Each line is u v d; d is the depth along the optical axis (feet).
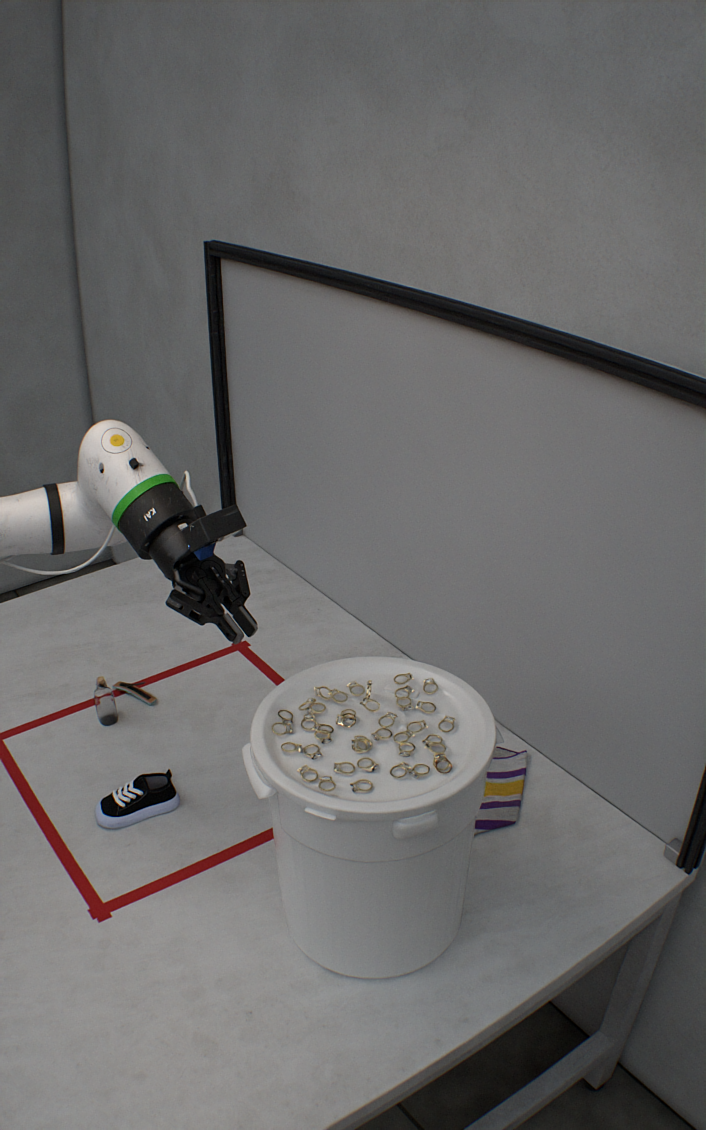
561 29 3.856
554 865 4.657
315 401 6.412
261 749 3.704
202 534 3.761
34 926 4.277
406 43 4.784
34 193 10.014
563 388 4.462
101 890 4.524
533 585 5.098
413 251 5.372
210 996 3.956
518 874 4.615
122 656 6.418
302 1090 3.508
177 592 3.878
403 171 5.204
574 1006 6.192
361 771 3.653
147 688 6.091
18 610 6.963
